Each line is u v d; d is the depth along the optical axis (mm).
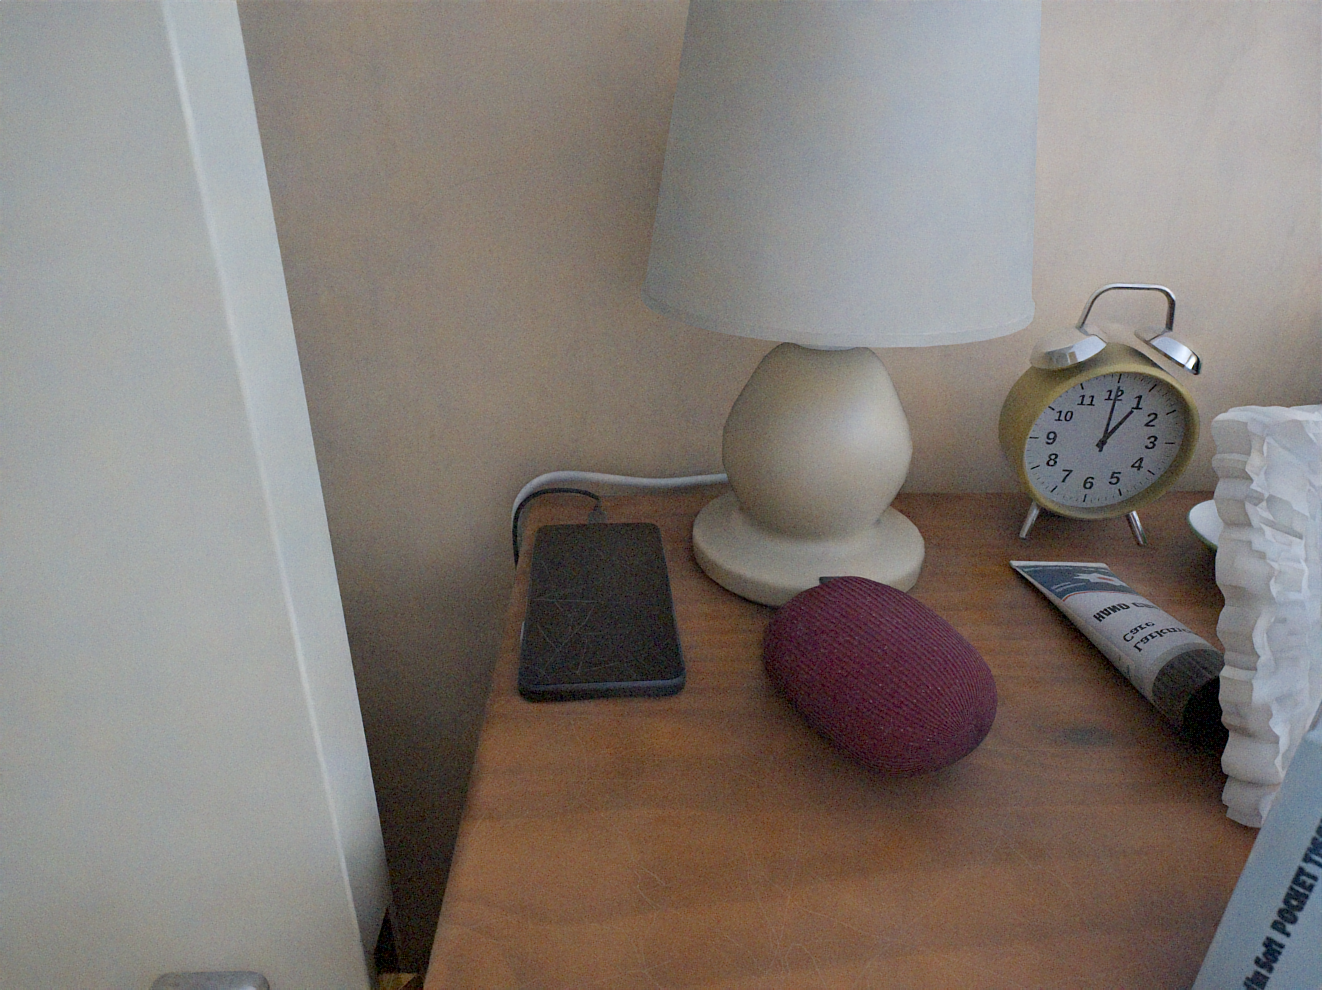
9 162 194
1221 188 516
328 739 278
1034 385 485
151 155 194
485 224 507
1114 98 492
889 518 486
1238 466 293
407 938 770
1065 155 504
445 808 705
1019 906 274
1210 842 299
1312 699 298
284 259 510
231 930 305
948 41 309
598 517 513
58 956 306
